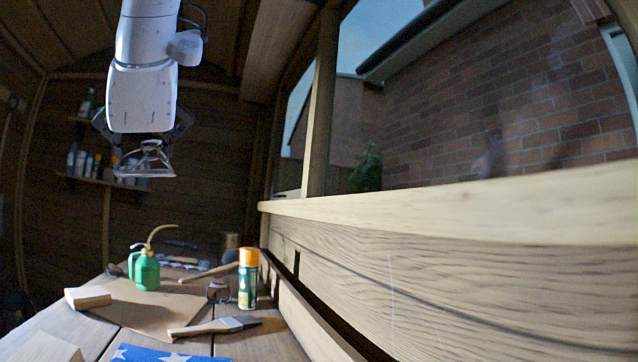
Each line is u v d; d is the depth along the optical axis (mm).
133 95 217
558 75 738
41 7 386
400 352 247
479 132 1228
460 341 178
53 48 755
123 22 150
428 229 174
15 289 412
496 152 1112
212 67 1563
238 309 549
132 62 181
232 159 1579
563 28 648
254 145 1615
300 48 883
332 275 454
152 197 1332
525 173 936
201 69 1529
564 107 728
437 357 195
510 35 980
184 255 1004
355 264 384
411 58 1817
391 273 299
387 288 300
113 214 1194
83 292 291
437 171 1523
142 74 206
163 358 257
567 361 76
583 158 641
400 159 1906
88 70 1121
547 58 782
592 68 548
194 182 1462
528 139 928
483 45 1177
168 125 276
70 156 970
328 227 502
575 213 75
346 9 823
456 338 183
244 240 1524
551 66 768
